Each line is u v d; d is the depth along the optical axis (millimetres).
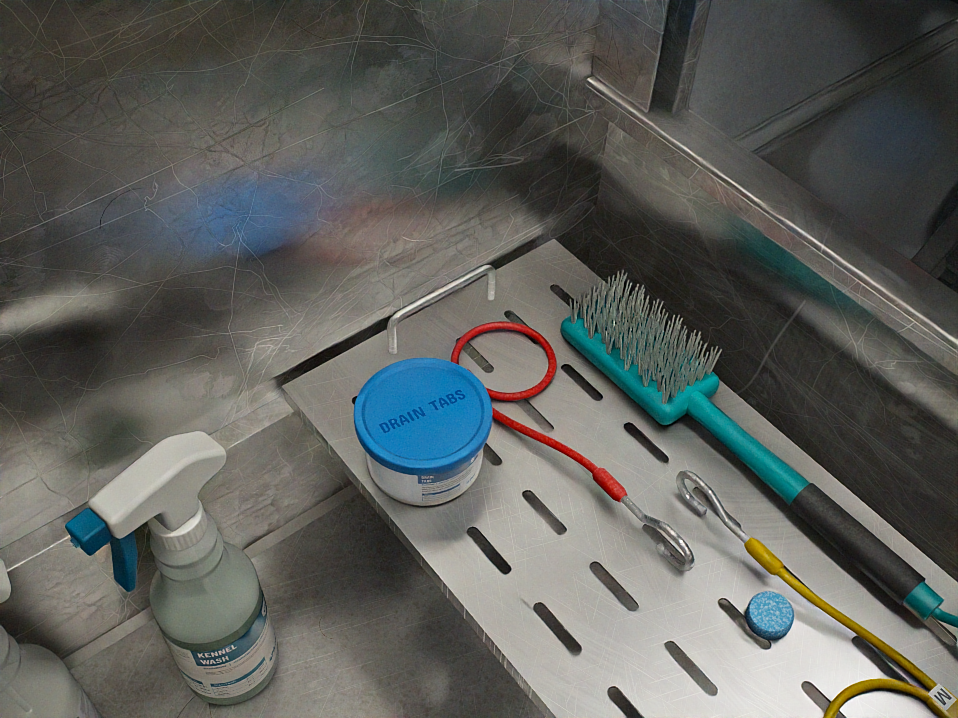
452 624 792
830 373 701
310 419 691
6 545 642
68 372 584
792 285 690
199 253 590
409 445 618
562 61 688
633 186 779
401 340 739
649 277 817
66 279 542
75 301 555
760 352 750
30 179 491
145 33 481
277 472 782
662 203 760
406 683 761
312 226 635
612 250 841
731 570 626
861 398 688
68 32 457
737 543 638
